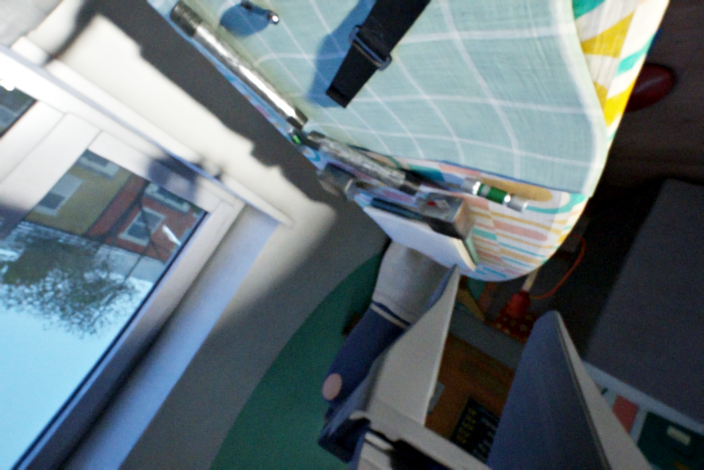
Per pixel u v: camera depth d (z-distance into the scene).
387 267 0.927
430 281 0.866
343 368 0.848
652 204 1.130
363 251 1.345
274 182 0.861
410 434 0.078
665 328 1.004
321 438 0.139
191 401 0.906
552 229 0.246
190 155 0.628
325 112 0.275
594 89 0.126
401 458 0.080
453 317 1.949
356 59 0.176
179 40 0.584
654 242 1.084
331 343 1.411
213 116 0.675
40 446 0.869
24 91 0.635
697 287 1.019
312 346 1.299
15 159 0.652
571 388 0.105
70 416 0.885
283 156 0.854
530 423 0.116
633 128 1.044
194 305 0.970
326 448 0.146
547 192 0.203
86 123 0.690
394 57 0.166
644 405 1.199
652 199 1.148
